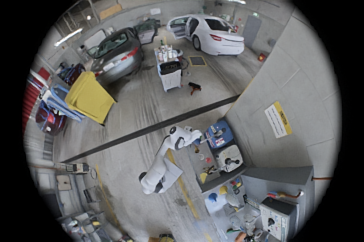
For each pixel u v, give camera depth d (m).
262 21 1.666
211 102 2.174
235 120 0.974
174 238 0.924
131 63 1.988
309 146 0.173
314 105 0.131
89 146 1.801
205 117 2.039
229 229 0.514
